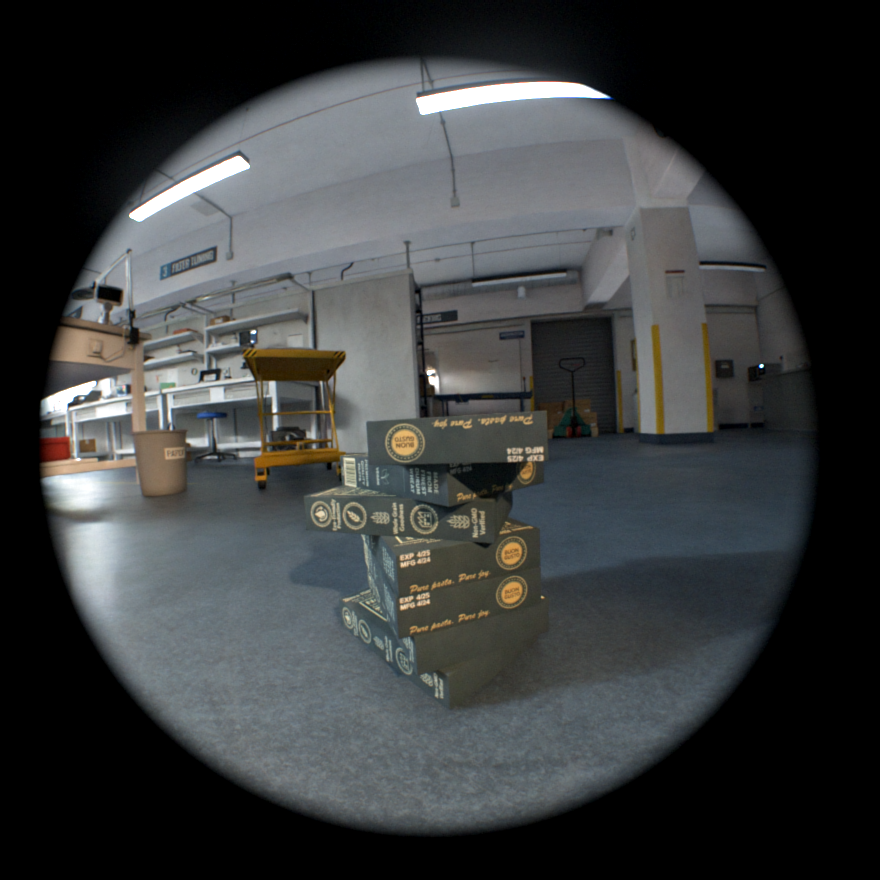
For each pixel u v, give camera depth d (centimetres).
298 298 390.2
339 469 163.5
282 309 372.2
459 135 296.1
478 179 322.3
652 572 48.6
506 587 29.1
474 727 24.3
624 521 75.9
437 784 19.4
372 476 34.8
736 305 556.4
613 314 622.4
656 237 283.9
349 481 39.0
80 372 150.1
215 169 231.8
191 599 46.5
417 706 26.9
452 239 359.2
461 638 27.6
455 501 26.5
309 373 211.8
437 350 692.0
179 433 150.7
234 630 38.8
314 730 24.2
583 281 590.2
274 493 140.6
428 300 655.3
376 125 277.9
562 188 305.0
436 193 332.7
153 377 445.2
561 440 462.2
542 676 29.5
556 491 115.7
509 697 27.3
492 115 270.1
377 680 30.4
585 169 298.4
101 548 68.0
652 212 282.6
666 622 35.5
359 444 383.2
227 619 41.3
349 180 353.0
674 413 291.3
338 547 69.5
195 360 425.0
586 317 645.0
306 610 44.0
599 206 298.6
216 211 374.7
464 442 24.5
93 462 140.9
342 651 35.0
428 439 25.2
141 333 162.4
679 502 88.4
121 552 66.2
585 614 39.4
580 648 33.1
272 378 212.3
